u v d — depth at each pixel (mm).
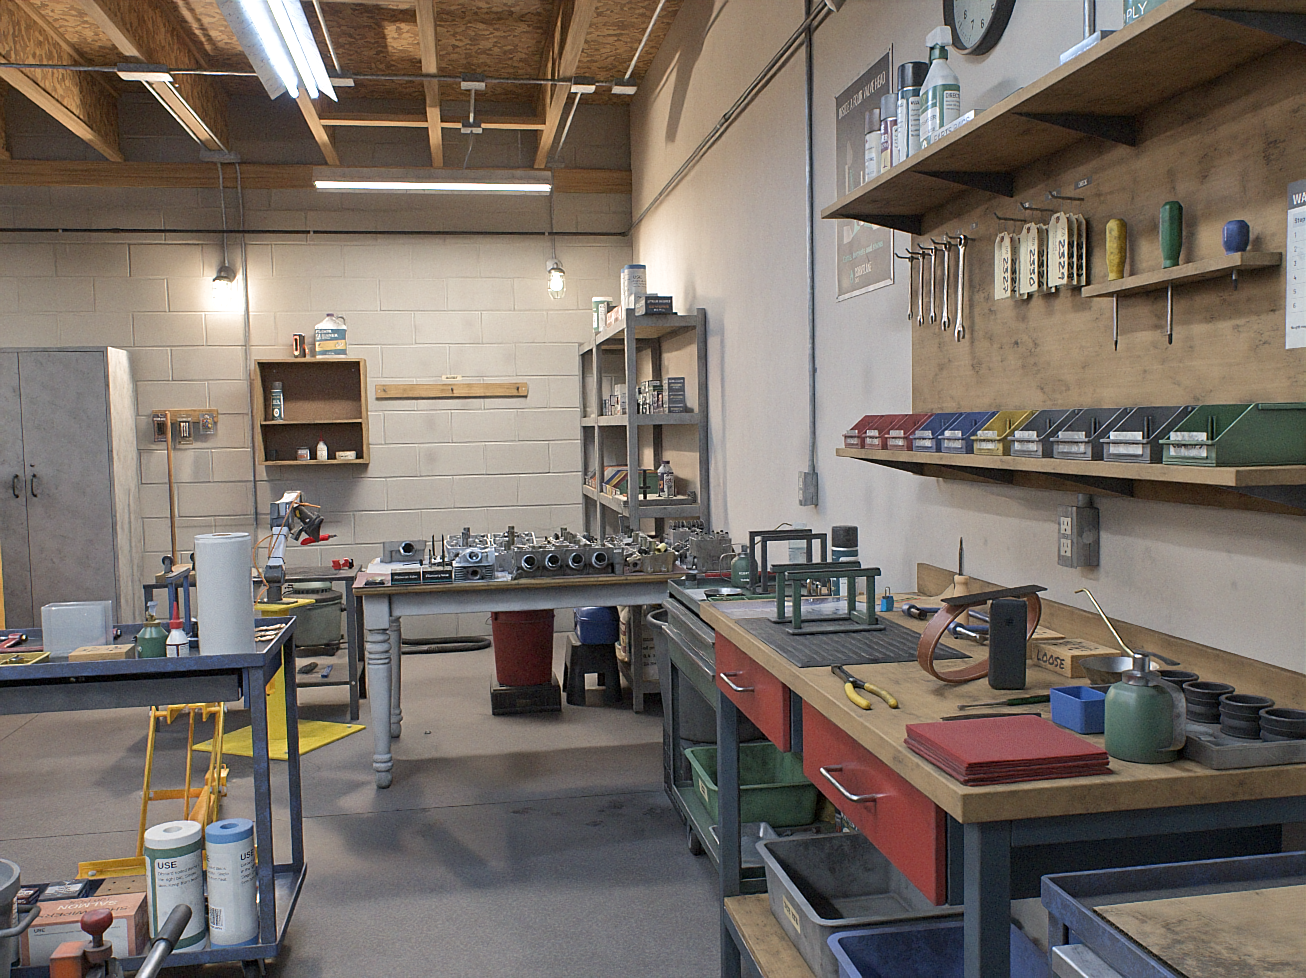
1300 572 1522
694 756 3469
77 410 6224
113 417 6290
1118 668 1749
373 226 6886
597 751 4582
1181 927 1126
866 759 1591
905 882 2558
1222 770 1318
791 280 3790
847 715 1629
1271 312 1493
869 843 2601
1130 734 1352
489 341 7044
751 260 4294
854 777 1643
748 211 4315
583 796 4032
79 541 6268
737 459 4612
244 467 6848
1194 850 1424
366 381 6891
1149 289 1734
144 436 6743
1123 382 1830
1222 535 1676
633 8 5450
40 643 2834
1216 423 1447
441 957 2828
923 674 1843
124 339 6691
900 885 2584
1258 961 1052
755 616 2418
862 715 1596
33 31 5308
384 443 6981
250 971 2614
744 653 2274
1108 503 1970
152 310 6707
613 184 7072
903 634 2153
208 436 6804
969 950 1320
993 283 2263
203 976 2755
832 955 2160
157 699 2533
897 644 2058
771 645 2091
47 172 6530
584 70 6387
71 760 4612
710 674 2753
